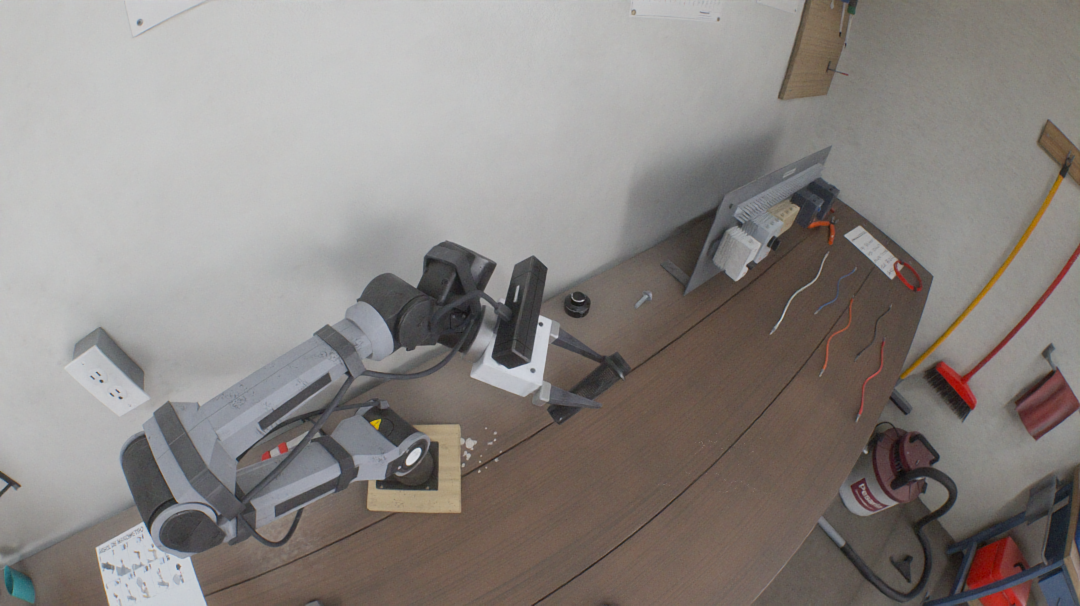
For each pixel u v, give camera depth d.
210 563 0.381
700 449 0.587
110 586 0.262
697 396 0.653
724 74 0.671
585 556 0.475
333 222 0.428
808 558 1.081
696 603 0.421
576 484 0.549
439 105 0.414
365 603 0.402
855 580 0.976
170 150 0.249
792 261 0.910
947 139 0.744
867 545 1.067
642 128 0.646
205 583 0.354
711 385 0.668
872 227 1.070
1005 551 0.550
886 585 0.900
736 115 0.797
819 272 0.884
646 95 0.595
